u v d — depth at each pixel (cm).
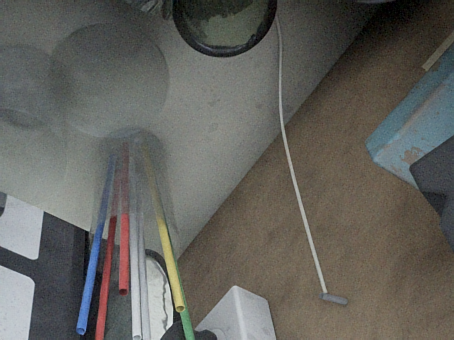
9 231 101.1
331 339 45.5
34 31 55.0
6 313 90.2
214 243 64.9
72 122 60.3
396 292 42.0
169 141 62.2
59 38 55.5
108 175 59.3
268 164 61.7
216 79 58.8
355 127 52.3
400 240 43.4
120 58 57.0
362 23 56.8
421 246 41.6
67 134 61.0
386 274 43.3
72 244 107.5
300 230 53.4
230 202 65.3
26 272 97.4
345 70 56.6
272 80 59.3
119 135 61.4
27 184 63.9
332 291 47.3
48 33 55.2
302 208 50.5
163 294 98.0
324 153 54.6
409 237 42.8
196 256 67.1
